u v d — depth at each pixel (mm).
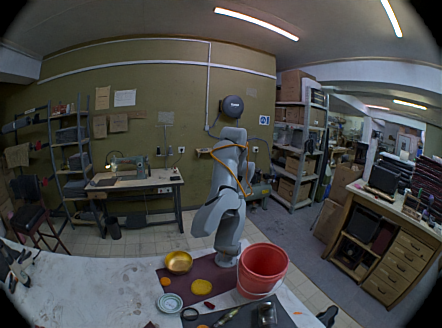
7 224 624
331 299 857
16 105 883
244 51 2157
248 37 1834
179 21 1398
